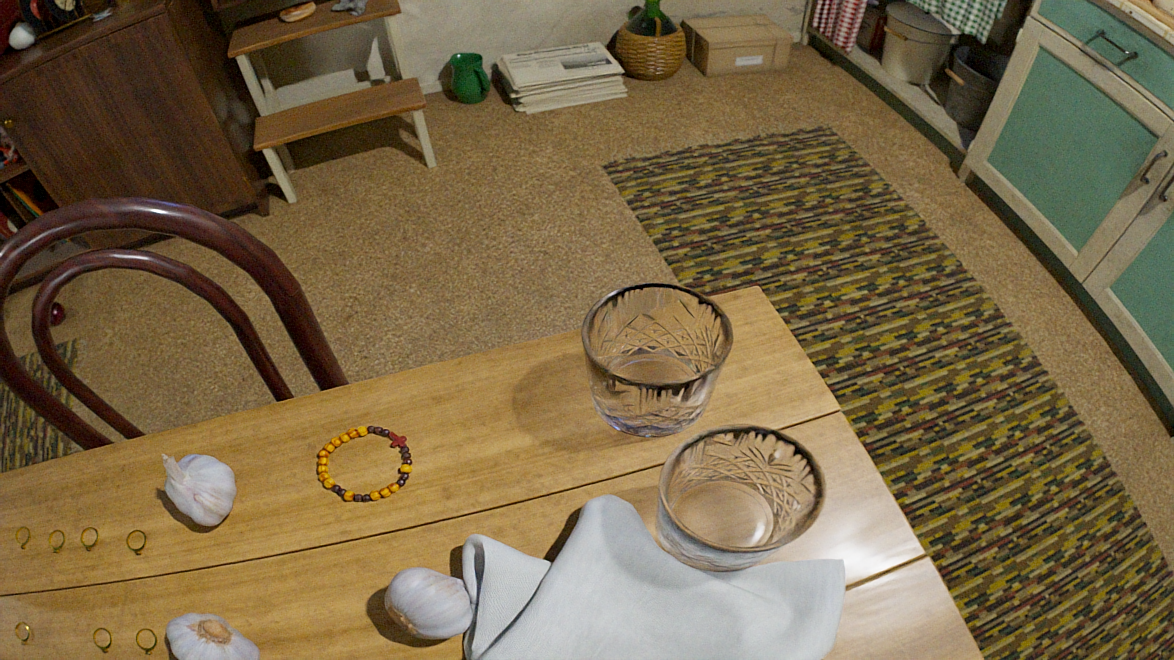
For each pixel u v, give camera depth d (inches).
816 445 18.56
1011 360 53.64
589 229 63.02
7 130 41.41
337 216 65.02
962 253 61.34
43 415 22.09
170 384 53.35
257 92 58.54
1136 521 43.55
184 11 44.61
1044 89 49.37
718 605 14.96
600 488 17.94
